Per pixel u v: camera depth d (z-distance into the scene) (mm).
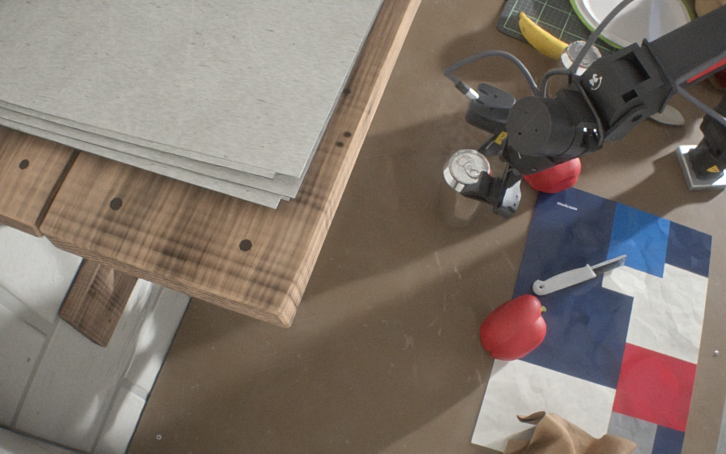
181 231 279
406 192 951
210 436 802
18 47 308
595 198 954
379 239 920
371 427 813
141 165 284
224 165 276
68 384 599
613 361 851
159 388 825
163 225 280
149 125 287
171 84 297
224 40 308
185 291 283
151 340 787
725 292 896
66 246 286
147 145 283
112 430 736
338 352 852
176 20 315
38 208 282
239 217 282
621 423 815
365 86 312
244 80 297
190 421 809
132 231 279
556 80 960
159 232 279
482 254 913
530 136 639
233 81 297
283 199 283
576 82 647
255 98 292
